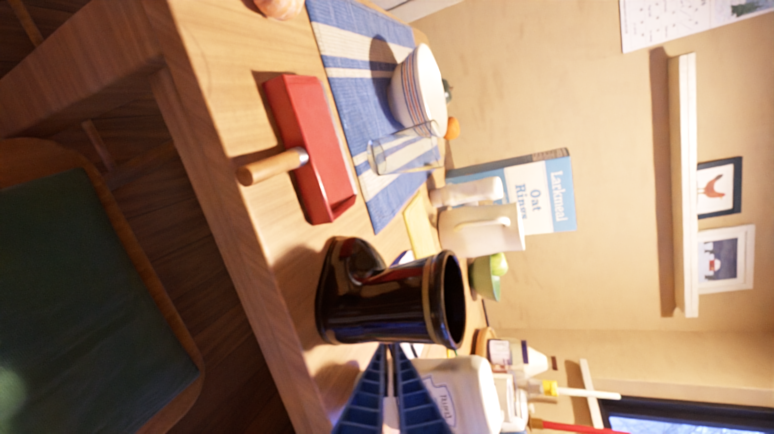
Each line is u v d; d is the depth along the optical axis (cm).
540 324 154.2
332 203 36.6
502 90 127.3
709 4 98.9
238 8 27.9
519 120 128.6
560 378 126.3
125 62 29.3
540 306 151.2
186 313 95.5
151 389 42.1
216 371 101.5
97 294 38.1
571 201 77.6
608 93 115.6
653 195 120.9
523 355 84.5
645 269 130.2
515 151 132.9
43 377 33.0
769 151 105.6
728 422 105.2
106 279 39.2
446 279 33.7
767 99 101.8
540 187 78.3
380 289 29.4
